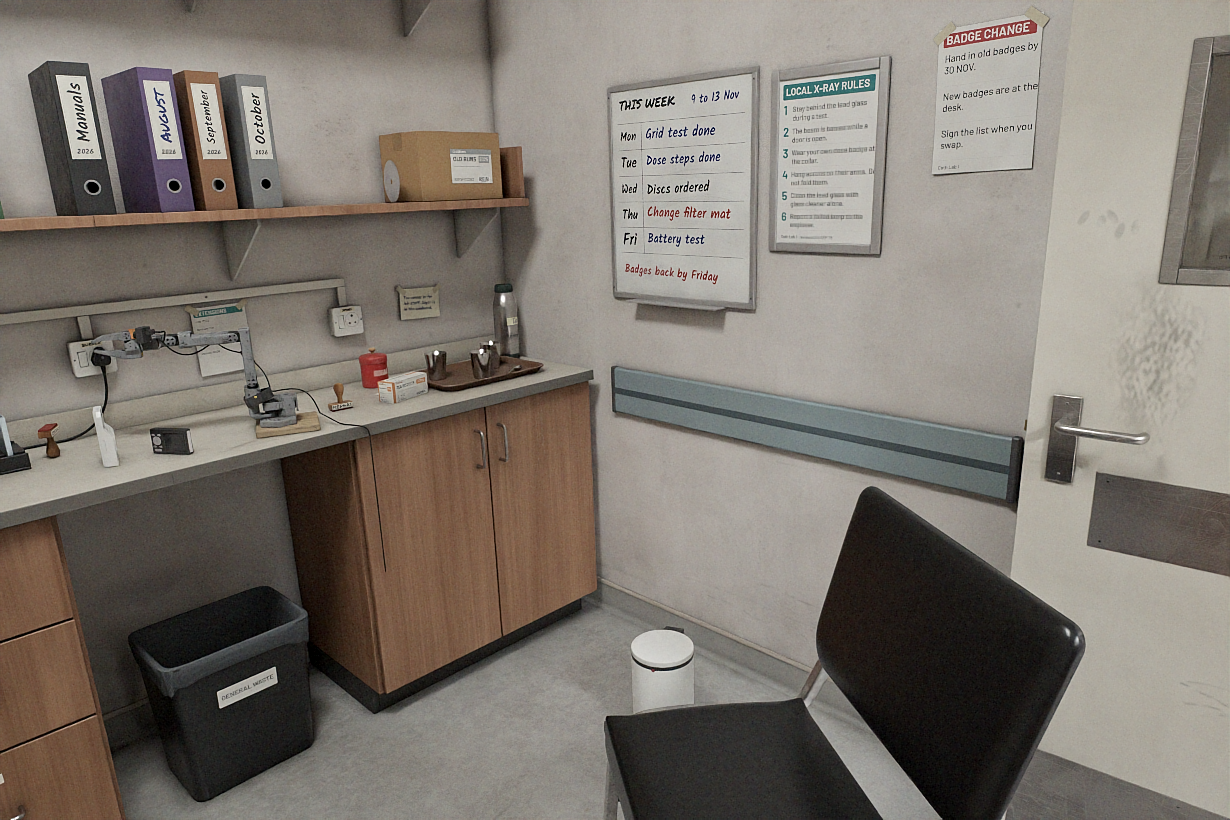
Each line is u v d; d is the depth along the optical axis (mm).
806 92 2014
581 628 2867
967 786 1195
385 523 2262
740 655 2584
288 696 2205
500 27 2740
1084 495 1576
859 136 1944
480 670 2635
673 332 2494
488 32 2787
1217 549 1456
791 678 2457
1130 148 1404
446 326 2868
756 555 2453
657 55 2313
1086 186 1458
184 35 2142
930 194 1863
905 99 1856
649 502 2728
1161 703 1573
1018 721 1138
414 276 2745
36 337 2025
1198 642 1510
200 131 1962
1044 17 1629
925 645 1341
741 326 2311
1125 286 1455
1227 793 1536
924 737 1300
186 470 1845
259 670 2126
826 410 2150
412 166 2434
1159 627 1545
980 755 1184
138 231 2143
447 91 2716
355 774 2180
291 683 2203
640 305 2565
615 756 1549
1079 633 1098
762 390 2308
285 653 2170
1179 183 1370
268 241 2385
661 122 2342
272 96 2324
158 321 2213
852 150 1964
